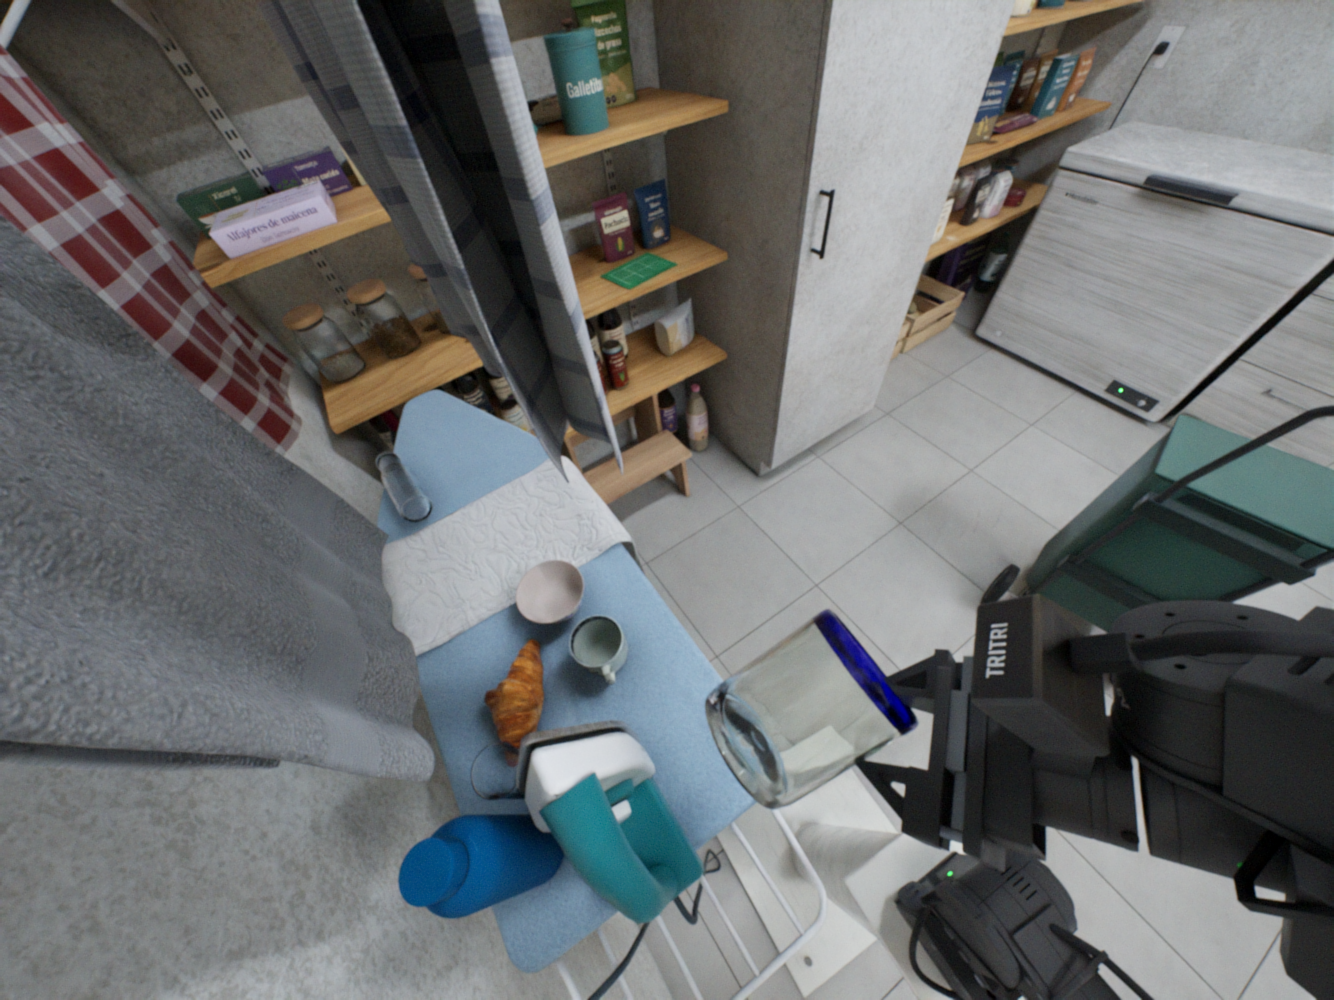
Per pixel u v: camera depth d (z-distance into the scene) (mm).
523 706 516
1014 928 316
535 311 266
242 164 833
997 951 310
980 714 209
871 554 1603
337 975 327
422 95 155
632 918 302
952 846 487
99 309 202
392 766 237
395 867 454
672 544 1719
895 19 782
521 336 220
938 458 1825
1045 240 1760
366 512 995
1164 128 1593
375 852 440
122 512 156
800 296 1166
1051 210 1692
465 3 119
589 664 572
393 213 231
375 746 229
